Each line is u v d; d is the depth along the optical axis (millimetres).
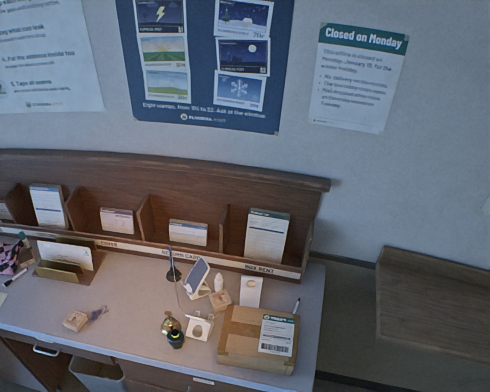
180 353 1230
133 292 1373
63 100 1083
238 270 1390
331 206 1185
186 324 1289
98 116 1114
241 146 1092
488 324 1134
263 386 1162
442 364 1734
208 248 1434
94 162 1223
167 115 1059
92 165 1283
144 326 1292
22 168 1367
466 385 1826
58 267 1422
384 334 1132
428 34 673
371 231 1219
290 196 1187
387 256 1261
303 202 1192
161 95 1006
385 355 1811
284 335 1147
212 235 1438
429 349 1108
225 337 1151
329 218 1229
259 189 1198
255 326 1170
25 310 1353
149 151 1191
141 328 1288
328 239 1308
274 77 881
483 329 1124
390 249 1233
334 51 780
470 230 1077
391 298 1205
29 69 1002
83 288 1395
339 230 1259
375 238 1238
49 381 2032
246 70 885
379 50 743
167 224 1450
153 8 792
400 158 966
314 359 1198
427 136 883
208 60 885
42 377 1952
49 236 1506
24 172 1383
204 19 793
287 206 1225
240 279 1385
